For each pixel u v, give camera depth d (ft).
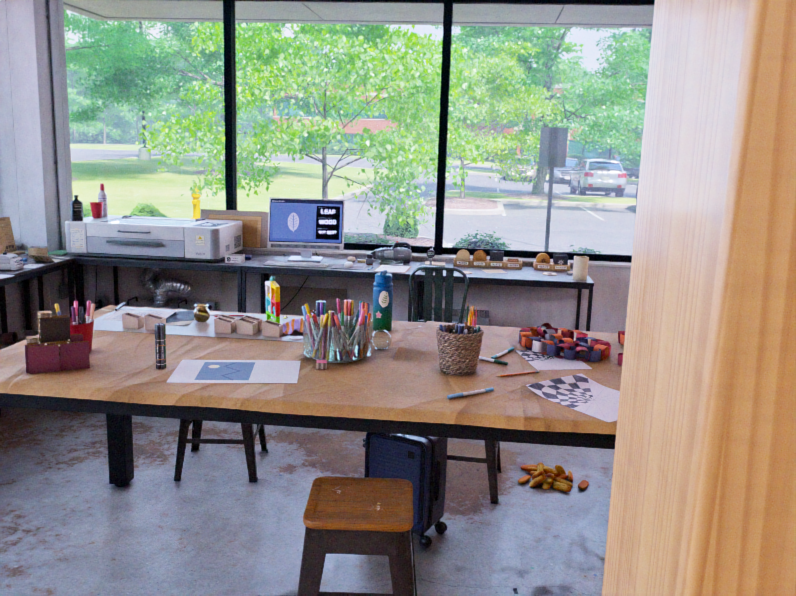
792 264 0.601
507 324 19.233
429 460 10.725
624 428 0.962
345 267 17.692
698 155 0.689
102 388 8.183
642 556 0.827
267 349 9.936
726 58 0.621
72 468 13.220
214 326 10.652
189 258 17.837
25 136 18.643
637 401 0.893
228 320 10.745
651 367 0.831
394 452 10.886
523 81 82.511
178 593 9.667
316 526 7.161
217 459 13.783
